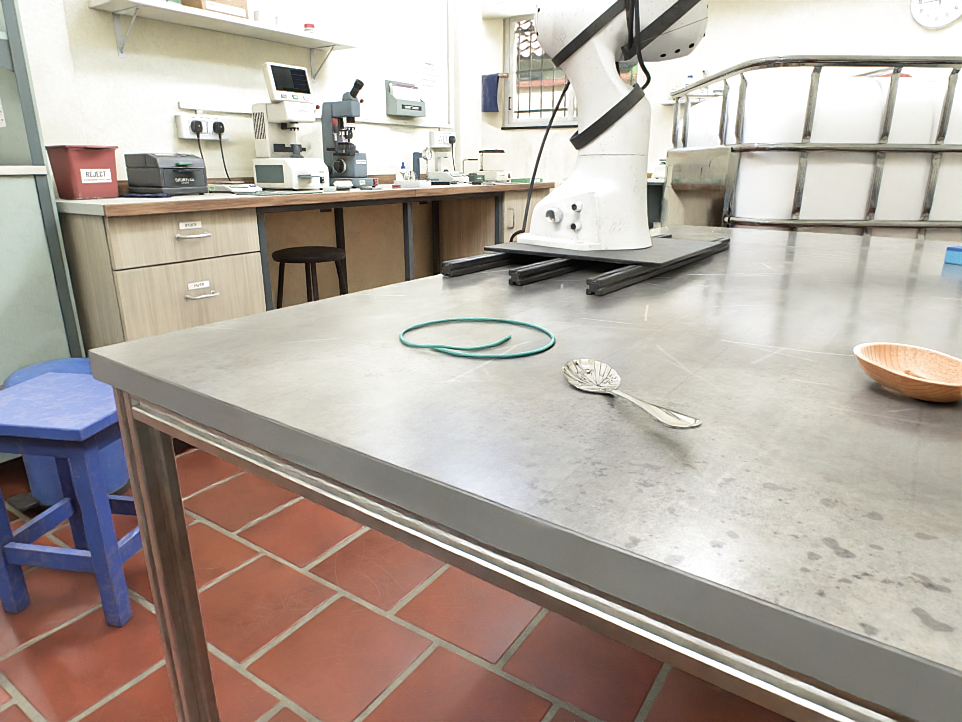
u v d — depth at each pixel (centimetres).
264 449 40.3
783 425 38.1
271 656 118.9
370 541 155.7
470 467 32.8
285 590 137.5
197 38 235.3
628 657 118.9
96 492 117.6
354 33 298.2
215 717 66.3
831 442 35.7
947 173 177.3
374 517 36.9
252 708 107.4
